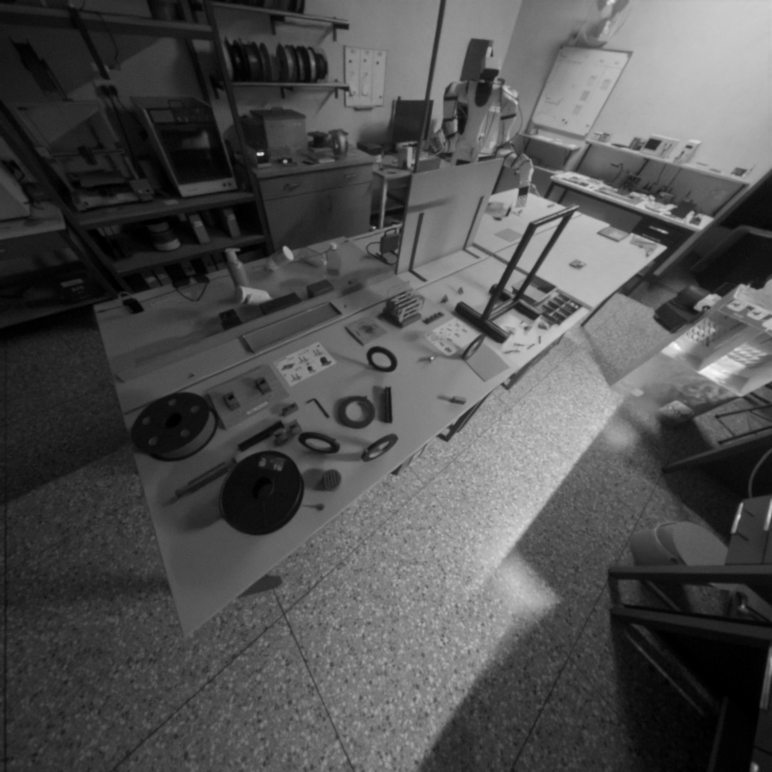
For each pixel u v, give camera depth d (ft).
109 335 3.307
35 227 4.808
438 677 3.481
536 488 5.097
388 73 8.456
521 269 5.152
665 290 10.072
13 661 3.287
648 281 10.346
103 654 3.379
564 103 9.872
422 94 9.555
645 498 5.142
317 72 6.831
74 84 5.230
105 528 4.186
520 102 10.864
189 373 3.052
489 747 3.165
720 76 7.328
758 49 6.776
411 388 3.166
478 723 3.270
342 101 8.186
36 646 3.376
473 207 4.829
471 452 5.446
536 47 9.800
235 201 6.550
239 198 6.561
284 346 3.420
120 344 3.233
